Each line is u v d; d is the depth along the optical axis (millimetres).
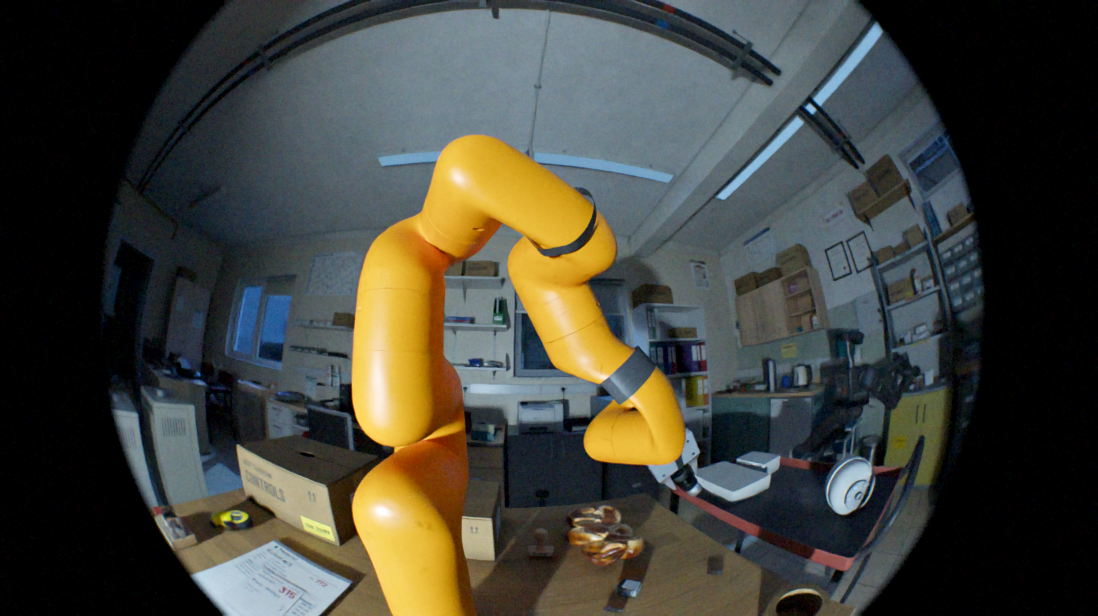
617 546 335
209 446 910
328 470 382
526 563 363
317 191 1836
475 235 236
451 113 1381
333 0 342
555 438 1939
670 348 2440
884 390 519
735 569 221
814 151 1167
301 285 2419
